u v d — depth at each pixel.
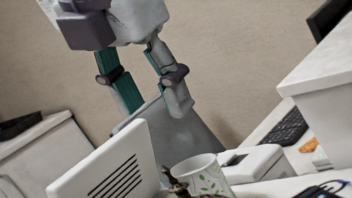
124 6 0.445
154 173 1.012
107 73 0.530
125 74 0.544
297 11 1.995
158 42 0.488
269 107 2.254
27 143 2.451
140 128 0.956
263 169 1.214
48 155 2.532
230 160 1.272
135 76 2.446
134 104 0.555
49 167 2.515
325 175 0.948
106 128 2.677
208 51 2.234
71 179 0.800
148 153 0.987
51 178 2.503
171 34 2.262
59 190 0.776
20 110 2.862
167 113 2.065
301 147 1.479
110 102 2.582
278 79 2.172
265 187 1.000
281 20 2.039
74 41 0.463
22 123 2.572
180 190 0.645
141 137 0.961
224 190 0.946
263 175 1.212
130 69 2.437
